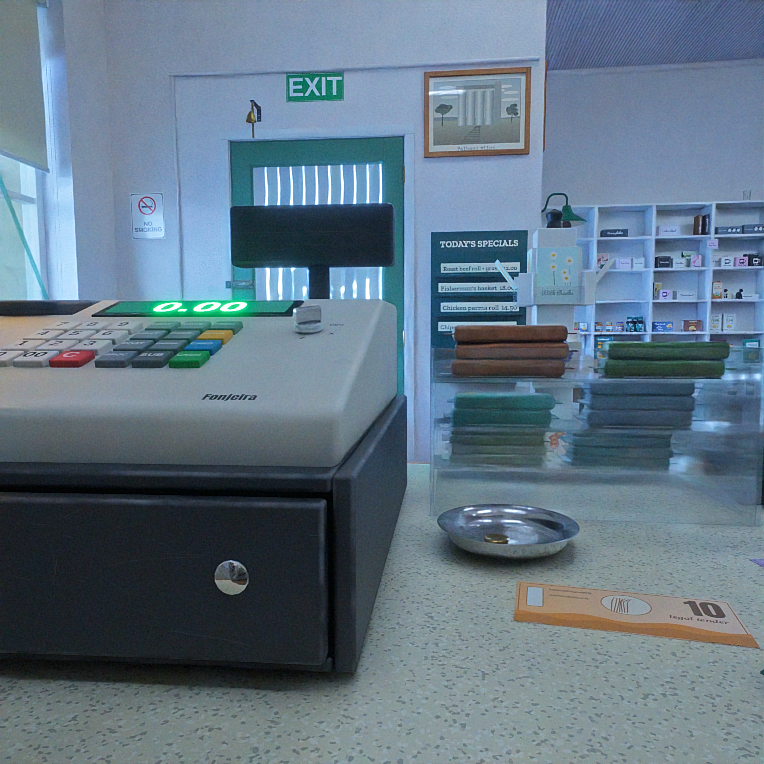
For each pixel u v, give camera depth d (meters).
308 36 3.565
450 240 3.559
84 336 0.474
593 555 0.530
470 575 0.487
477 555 0.530
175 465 0.352
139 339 0.466
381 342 0.546
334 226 0.659
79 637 0.337
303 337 0.468
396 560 0.519
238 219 0.668
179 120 3.674
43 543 0.334
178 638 0.331
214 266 3.724
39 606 0.337
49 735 0.300
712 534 0.586
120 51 3.678
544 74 3.456
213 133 3.662
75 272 3.393
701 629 0.400
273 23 3.579
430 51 3.506
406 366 3.645
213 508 0.324
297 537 0.320
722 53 6.839
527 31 3.448
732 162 7.124
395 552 0.537
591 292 2.046
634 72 7.144
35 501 0.333
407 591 0.458
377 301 0.567
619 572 0.494
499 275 3.501
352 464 0.353
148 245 3.753
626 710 0.317
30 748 0.292
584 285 2.008
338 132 3.577
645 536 0.579
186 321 0.524
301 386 0.379
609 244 7.308
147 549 0.329
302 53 3.576
